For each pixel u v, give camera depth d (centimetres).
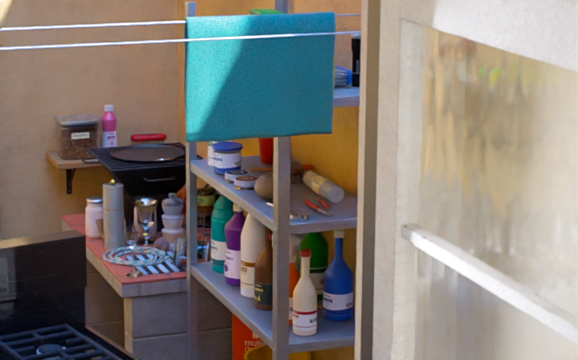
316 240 453.6
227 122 365.4
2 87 584.5
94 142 583.9
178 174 548.0
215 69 361.5
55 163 580.1
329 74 372.3
